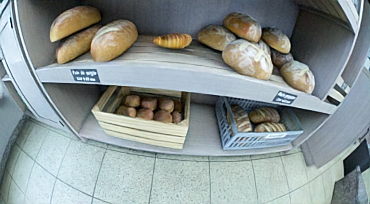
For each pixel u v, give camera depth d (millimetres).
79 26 253
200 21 443
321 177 428
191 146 579
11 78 234
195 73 246
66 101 438
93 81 270
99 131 575
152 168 581
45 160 440
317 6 140
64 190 370
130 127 486
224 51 303
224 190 512
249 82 249
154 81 266
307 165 542
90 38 327
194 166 608
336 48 143
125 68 243
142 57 317
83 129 564
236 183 537
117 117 432
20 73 232
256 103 729
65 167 467
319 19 179
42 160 429
